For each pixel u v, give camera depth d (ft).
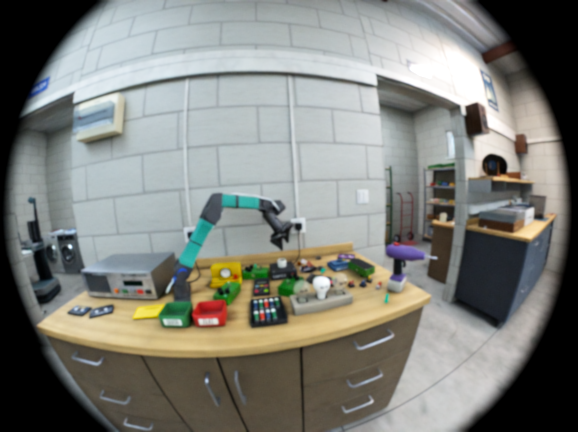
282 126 3.217
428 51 3.731
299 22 3.002
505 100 4.984
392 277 2.053
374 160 3.645
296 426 1.732
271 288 2.430
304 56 3.033
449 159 10.474
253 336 1.513
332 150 3.443
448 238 6.106
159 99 2.710
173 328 1.532
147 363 1.258
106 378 1.159
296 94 3.198
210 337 1.468
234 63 2.810
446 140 10.514
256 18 2.830
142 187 2.839
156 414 1.318
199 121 2.923
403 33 3.515
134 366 1.230
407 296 1.871
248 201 2.660
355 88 3.407
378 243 3.875
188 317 1.614
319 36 3.124
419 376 2.748
